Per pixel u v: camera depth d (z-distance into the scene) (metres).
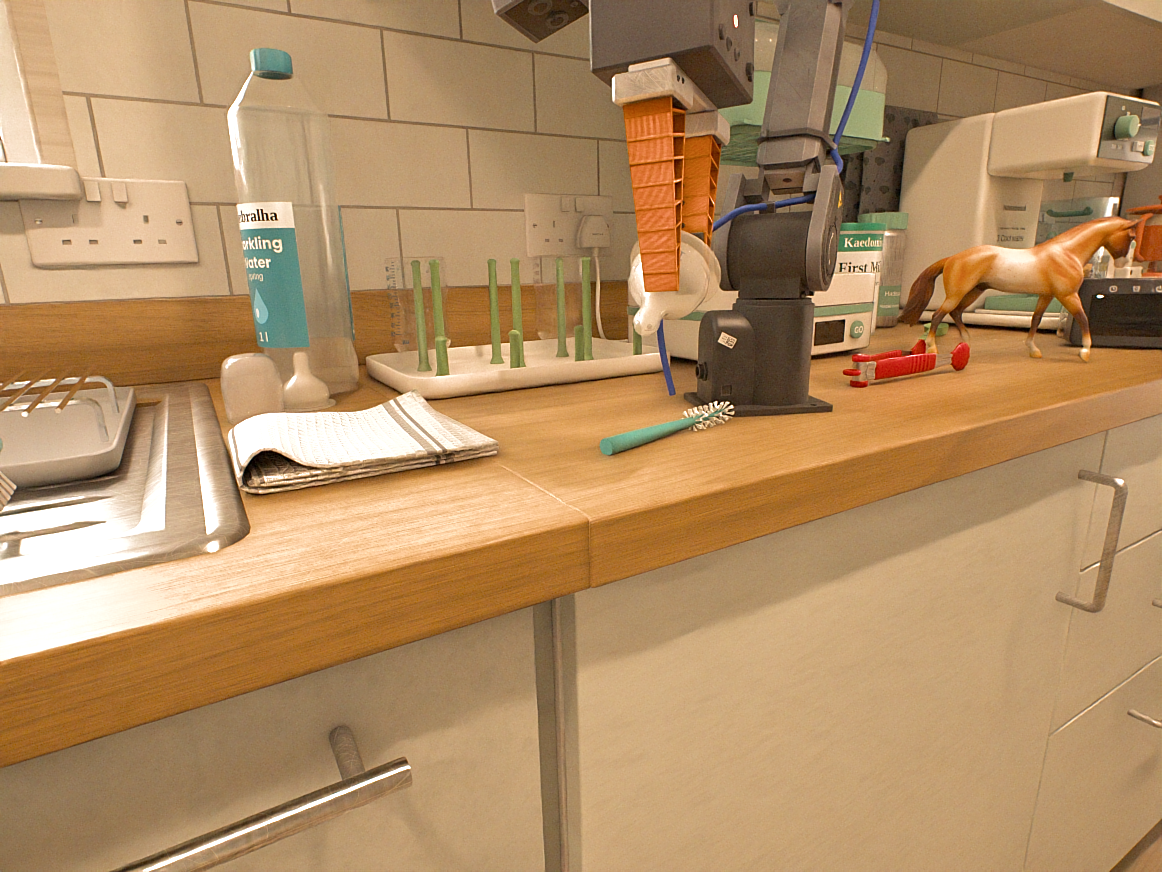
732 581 0.407
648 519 0.335
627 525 0.329
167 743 0.260
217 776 0.273
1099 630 0.740
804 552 0.438
